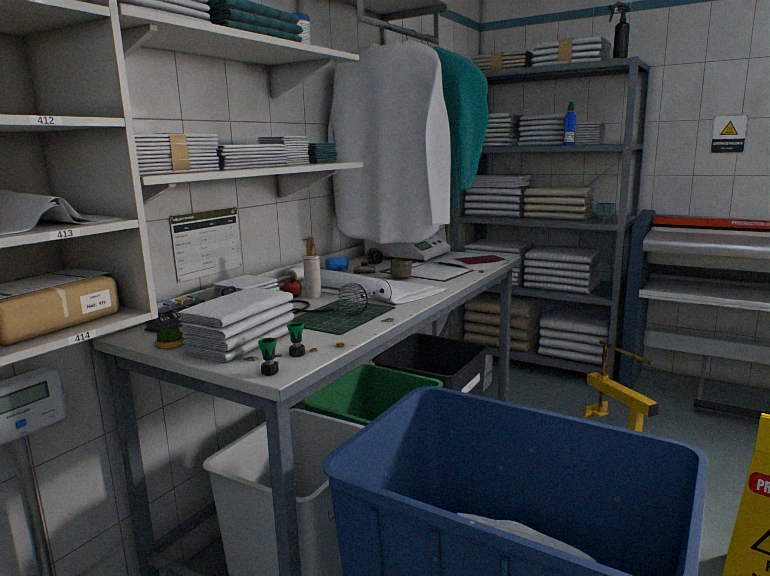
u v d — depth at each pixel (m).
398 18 2.572
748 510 1.634
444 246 2.613
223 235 1.942
